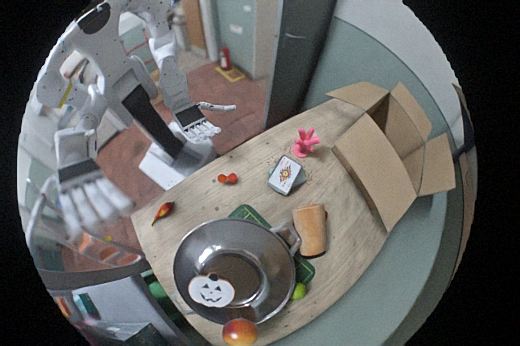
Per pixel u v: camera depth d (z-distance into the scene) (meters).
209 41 1.729
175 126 1.116
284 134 0.458
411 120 0.273
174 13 2.079
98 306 0.158
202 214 0.372
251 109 1.651
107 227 1.129
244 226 0.305
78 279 0.072
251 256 0.274
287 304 0.280
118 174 1.369
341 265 0.312
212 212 0.374
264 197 0.388
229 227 0.304
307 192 0.392
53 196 0.652
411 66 0.221
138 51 1.139
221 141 1.493
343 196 0.385
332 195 0.387
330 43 0.638
